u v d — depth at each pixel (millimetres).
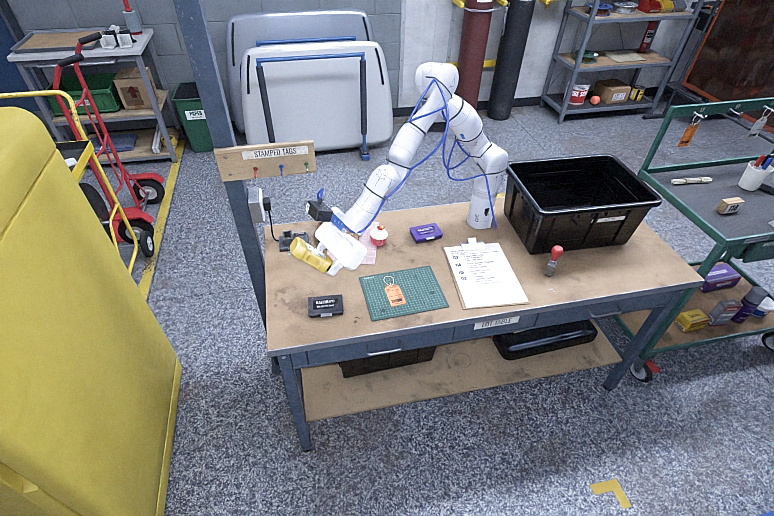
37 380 1049
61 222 1263
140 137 3608
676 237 2873
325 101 3308
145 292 2465
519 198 1595
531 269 1542
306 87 3221
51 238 1201
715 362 2164
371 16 3514
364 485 1726
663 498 1702
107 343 1415
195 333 2260
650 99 4211
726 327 2074
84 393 1238
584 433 1891
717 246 1527
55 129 3137
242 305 2403
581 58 3672
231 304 2407
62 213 1276
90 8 3102
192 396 1999
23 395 993
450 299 1434
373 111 3443
